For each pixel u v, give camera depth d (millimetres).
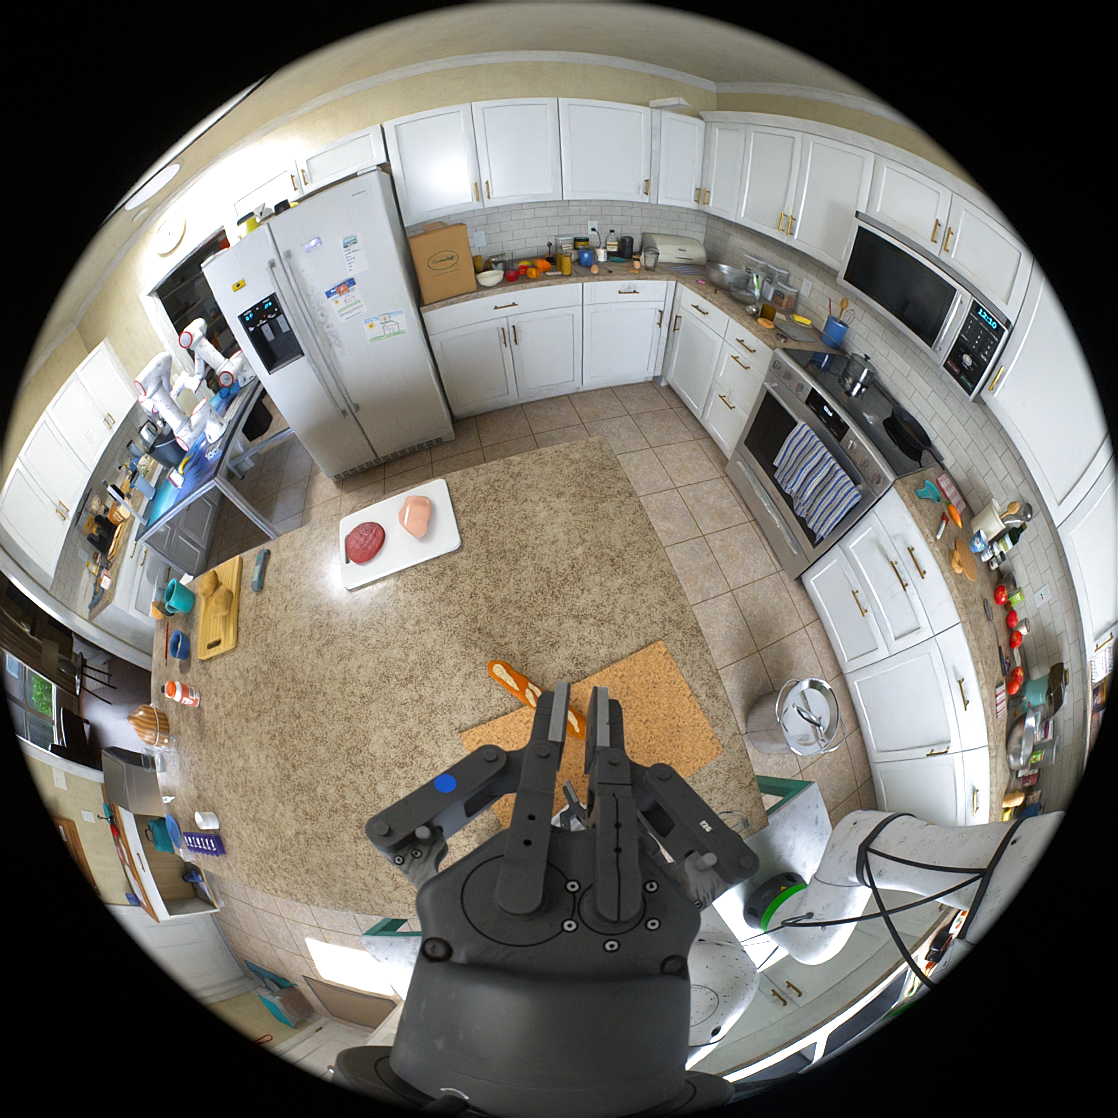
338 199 628
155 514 1007
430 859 77
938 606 693
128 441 1096
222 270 581
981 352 299
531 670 603
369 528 725
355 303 1122
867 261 572
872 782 1053
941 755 591
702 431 2123
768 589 1605
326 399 1496
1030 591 391
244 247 564
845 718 1254
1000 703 367
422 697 583
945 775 538
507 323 1650
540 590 671
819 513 1168
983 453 586
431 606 664
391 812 83
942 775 555
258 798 455
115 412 761
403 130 551
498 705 576
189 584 714
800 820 466
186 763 453
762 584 1620
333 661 613
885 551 936
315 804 471
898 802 775
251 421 2299
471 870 72
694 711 551
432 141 681
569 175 1055
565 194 1172
